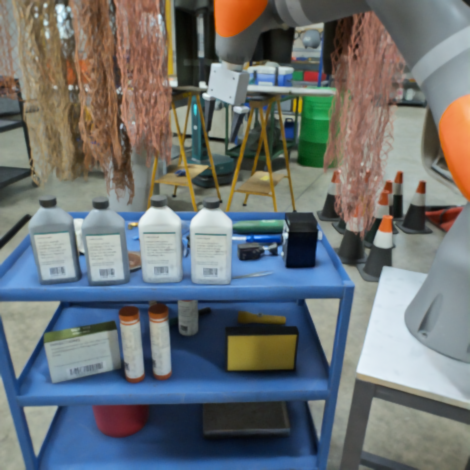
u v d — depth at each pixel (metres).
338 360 1.210
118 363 1.360
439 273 0.882
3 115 8.326
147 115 2.401
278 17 1.106
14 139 6.636
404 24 0.780
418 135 7.546
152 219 1.096
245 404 1.674
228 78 1.162
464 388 0.788
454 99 0.758
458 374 0.821
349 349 2.305
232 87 1.163
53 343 1.253
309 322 1.609
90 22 2.231
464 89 0.747
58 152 2.495
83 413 1.620
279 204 4.289
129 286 1.151
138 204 3.909
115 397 1.229
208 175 4.601
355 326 2.491
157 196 1.108
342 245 3.228
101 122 2.404
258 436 1.528
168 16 6.499
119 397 1.230
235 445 1.507
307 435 1.551
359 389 0.837
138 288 1.084
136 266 1.230
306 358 1.431
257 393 1.249
